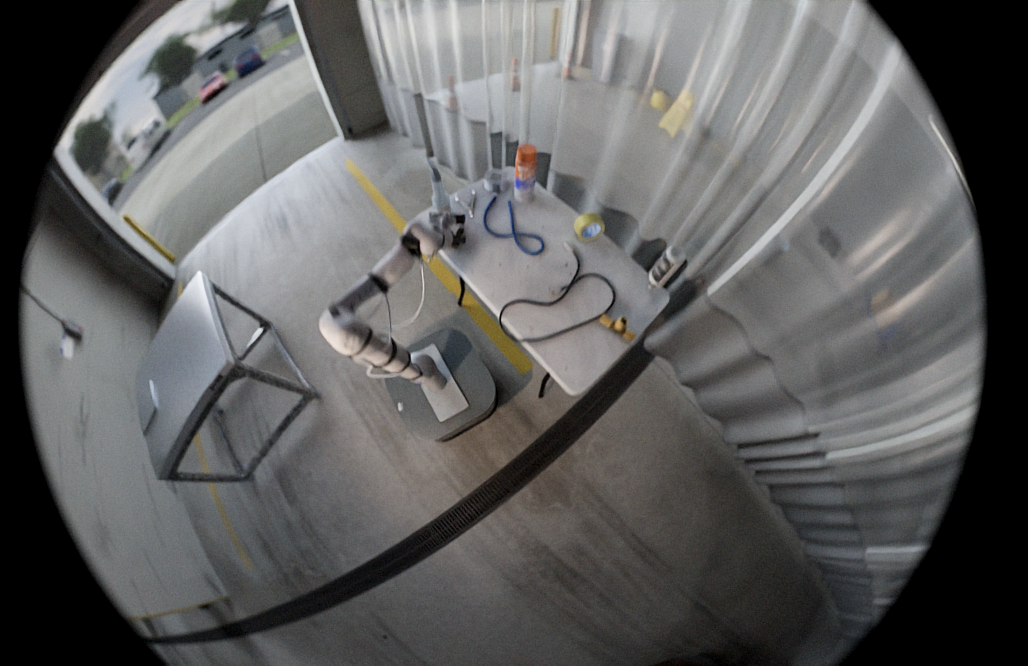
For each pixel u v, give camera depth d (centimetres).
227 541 101.7
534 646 91.1
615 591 105.5
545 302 94.9
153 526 58.1
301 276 188.8
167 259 198.1
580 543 120.1
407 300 178.9
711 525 116.5
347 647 81.4
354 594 102.3
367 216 211.3
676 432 143.0
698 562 106.9
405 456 140.3
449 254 103.2
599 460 139.0
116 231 95.5
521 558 117.5
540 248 104.1
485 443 144.0
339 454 138.8
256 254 201.0
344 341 58.5
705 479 129.6
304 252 198.5
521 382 157.6
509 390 155.8
